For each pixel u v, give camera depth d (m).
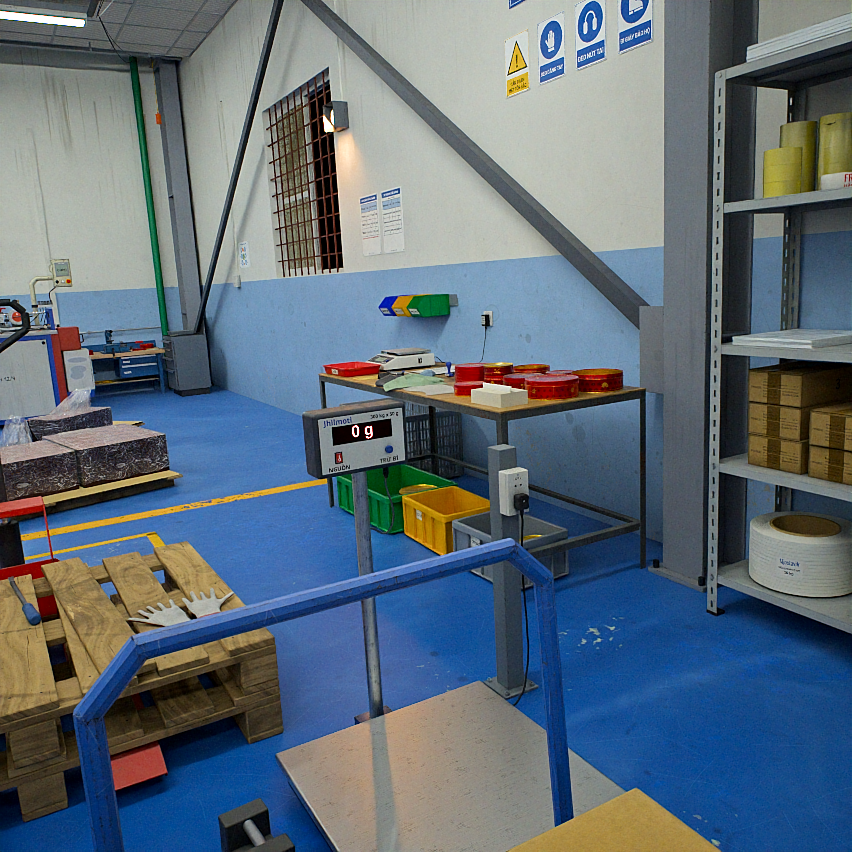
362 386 3.671
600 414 3.673
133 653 0.696
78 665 1.983
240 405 8.209
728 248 2.900
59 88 9.010
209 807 1.846
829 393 2.426
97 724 0.689
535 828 1.561
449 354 4.804
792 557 2.443
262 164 7.284
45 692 1.856
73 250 9.315
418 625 2.754
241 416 7.495
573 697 2.234
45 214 9.115
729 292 2.930
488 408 2.762
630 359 3.450
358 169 5.541
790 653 2.414
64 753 1.853
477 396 2.871
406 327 5.246
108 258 9.521
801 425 2.381
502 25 3.901
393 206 5.156
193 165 9.441
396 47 4.839
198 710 2.008
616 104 3.308
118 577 2.588
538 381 2.862
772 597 2.483
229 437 6.462
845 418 2.229
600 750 1.981
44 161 9.035
